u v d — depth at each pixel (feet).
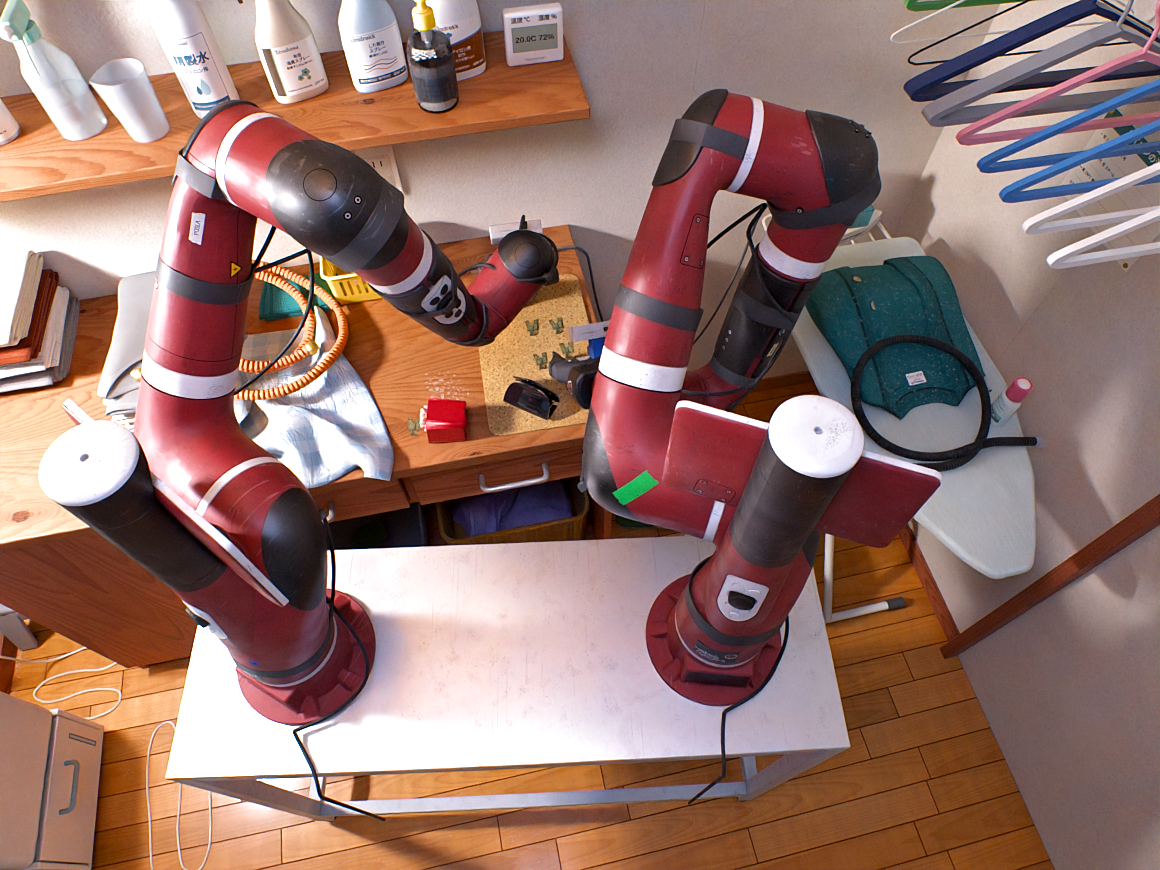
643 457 2.930
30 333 4.217
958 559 6.036
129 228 4.498
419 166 4.596
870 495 2.380
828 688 3.682
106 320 4.760
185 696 3.629
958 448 4.285
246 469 2.894
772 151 2.646
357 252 2.454
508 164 4.729
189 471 2.873
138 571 4.608
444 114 3.590
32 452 4.238
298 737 3.508
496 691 3.663
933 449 4.384
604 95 4.459
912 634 6.382
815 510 2.273
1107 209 4.005
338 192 2.321
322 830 5.552
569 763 3.502
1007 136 2.991
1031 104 2.872
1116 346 4.124
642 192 5.164
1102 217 2.735
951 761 5.843
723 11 4.166
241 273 2.800
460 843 5.520
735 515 2.632
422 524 5.990
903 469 2.244
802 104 4.821
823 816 5.634
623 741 3.546
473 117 3.579
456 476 4.499
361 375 4.544
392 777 5.755
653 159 4.943
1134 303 3.954
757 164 2.667
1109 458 4.315
